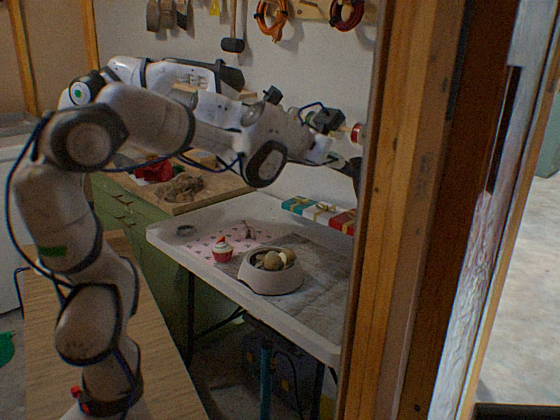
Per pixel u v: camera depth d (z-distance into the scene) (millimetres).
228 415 1814
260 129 984
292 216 1795
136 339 1311
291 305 1254
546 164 4588
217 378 1992
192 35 2129
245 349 1991
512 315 2485
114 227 2290
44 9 2648
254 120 978
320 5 1552
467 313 1270
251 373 2007
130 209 2098
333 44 1578
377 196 842
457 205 1076
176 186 1882
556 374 2083
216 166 2259
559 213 3805
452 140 1044
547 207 3916
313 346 1133
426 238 1133
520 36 941
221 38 1988
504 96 971
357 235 902
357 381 1008
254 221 1741
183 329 2035
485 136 988
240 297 1313
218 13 1881
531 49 1006
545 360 2166
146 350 1271
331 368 1539
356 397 1024
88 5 2727
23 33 2533
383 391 1000
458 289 1142
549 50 1087
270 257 1303
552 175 4716
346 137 1641
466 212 1064
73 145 726
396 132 779
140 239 2105
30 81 2633
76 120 730
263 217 1777
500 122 993
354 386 1019
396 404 1354
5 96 2644
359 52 1512
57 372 1183
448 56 746
